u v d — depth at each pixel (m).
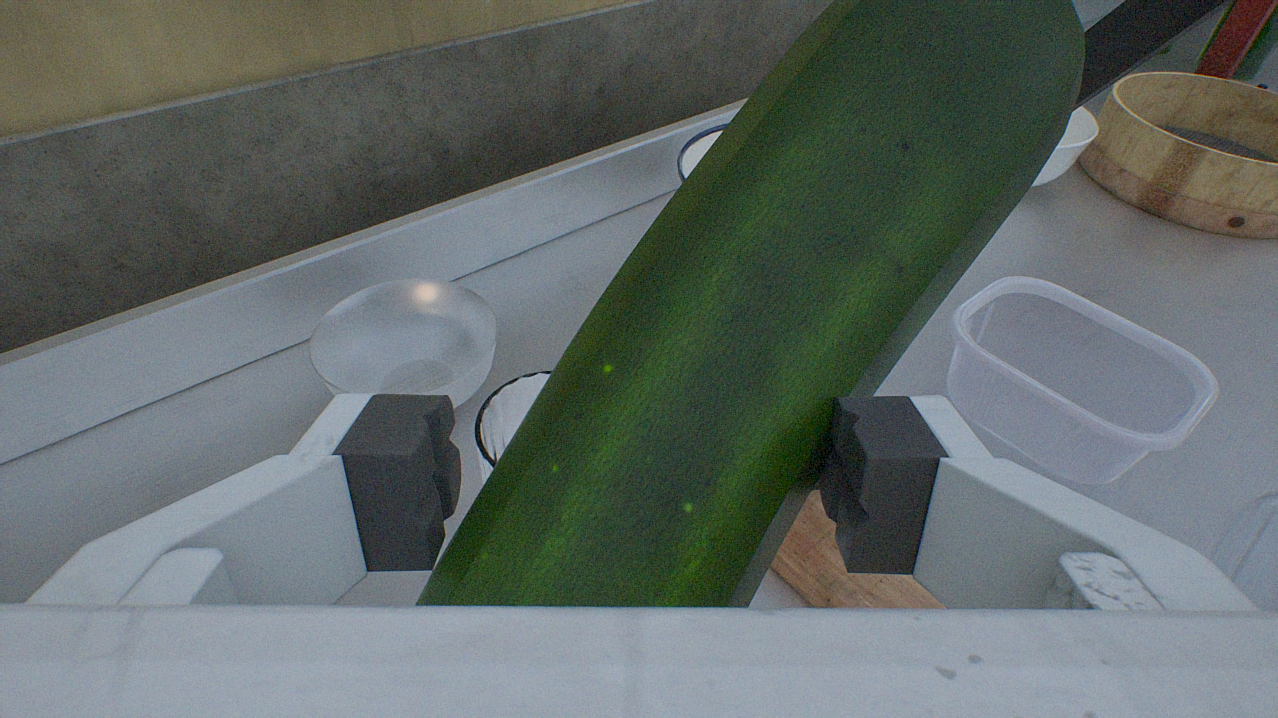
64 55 1.332
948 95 0.096
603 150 0.578
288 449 0.414
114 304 1.604
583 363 0.095
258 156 1.633
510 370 0.471
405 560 0.088
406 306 0.471
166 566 0.062
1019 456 0.438
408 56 1.735
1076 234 0.632
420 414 0.089
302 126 1.660
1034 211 0.658
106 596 0.059
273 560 0.076
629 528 0.082
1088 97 0.216
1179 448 0.449
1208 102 0.753
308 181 1.742
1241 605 0.059
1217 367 0.508
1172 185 0.642
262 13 1.507
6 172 1.347
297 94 1.614
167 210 1.569
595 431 0.087
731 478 0.087
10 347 1.515
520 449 0.092
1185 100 0.760
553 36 1.973
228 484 0.075
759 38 2.539
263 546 0.074
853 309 0.094
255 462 0.406
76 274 1.521
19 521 0.371
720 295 0.092
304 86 1.614
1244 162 0.602
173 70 1.458
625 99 2.278
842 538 0.091
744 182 0.098
